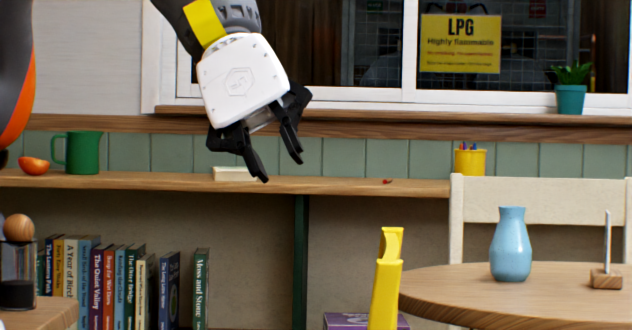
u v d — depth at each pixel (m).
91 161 3.828
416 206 3.972
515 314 2.027
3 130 2.267
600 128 3.954
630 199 3.041
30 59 2.268
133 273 3.858
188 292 4.012
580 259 3.961
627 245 3.036
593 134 3.955
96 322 3.872
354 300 3.994
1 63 2.231
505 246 2.340
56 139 4.019
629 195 3.041
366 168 3.987
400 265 1.547
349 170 3.990
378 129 3.978
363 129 3.980
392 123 3.977
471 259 3.974
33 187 3.709
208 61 1.829
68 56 4.009
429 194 3.665
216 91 1.805
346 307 3.996
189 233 4.002
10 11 2.185
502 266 2.342
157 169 4.012
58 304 2.013
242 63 1.808
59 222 4.016
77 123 4.012
